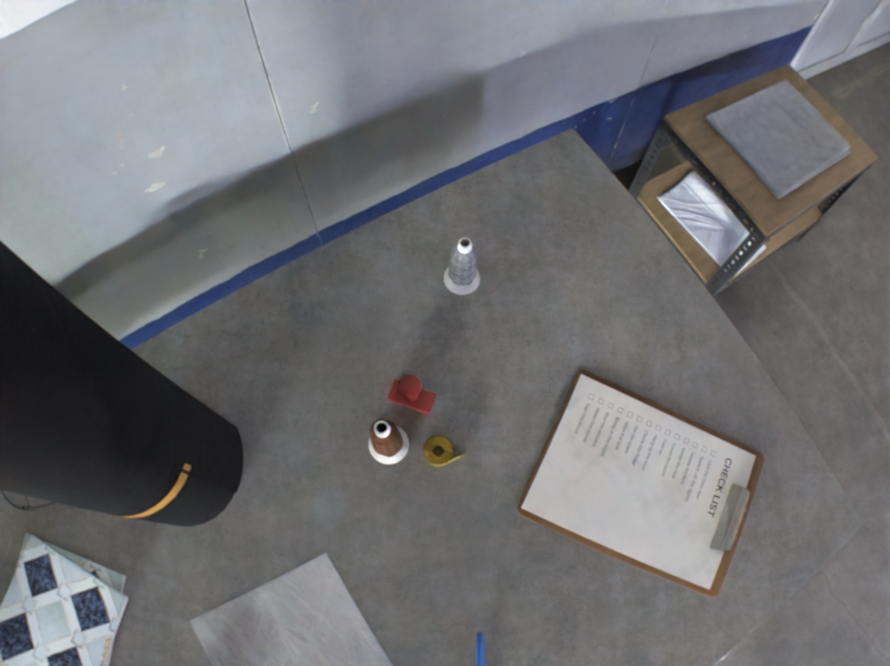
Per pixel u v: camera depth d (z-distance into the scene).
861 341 1.708
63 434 0.362
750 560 0.714
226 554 0.715
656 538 0.727
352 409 0.799
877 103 2.190
